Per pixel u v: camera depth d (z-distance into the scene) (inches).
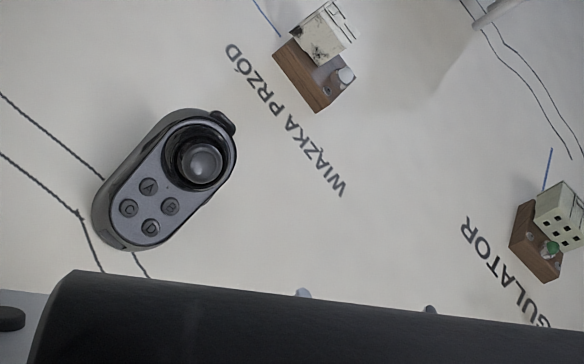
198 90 19.62
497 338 4.77
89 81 17.92
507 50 28.19
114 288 4.79
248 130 20.11
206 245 18.23
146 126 18.39
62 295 4.69
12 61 17.00
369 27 24.23
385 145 22.85
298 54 21.28
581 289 25.91
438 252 22.60
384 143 22.85
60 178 16.72
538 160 26.98
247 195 19.39
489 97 26.59
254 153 19.97
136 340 4.52
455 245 23.12
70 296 4.69
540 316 24.24
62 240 16.28
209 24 20.56
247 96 20.47
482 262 23.55
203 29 20.39
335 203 20.97
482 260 23.58
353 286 20.35
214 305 4.75
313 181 20.79
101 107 17.87
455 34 26.69
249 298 4.86
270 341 4.58
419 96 24.49
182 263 17.71
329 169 21.26
